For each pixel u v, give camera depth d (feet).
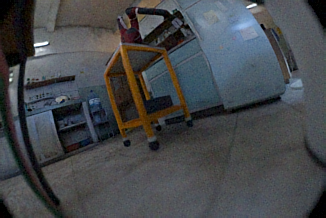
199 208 0.568
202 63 3.149
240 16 1.637
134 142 3.565
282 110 1.244
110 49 9.220
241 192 0.524
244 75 2.091
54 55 5.281
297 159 0.356
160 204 0.735
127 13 3.185
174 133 3.068
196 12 2.306
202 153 1.408
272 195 0.313
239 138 1.319
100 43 8.497
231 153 1.089
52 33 4.923
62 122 4.479
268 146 0.795
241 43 1.905
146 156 2.019
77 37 6.796
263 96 1.881
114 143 4.511
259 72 1.824
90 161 2.610
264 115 1.542
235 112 2.663
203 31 2.403
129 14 3.244
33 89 4.000
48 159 3.135
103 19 7.745
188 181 0.947
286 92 1.875
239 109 2.765
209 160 1.170
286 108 1.196
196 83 3.447
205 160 1.207
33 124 2.948
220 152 1.229
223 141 1.474
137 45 2.416
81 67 6.964
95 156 3.065
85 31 7.399
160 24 4.645
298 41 0.226
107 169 1.820
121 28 3.024
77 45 6.797
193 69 3.390
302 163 0.277
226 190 0.626
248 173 0.661
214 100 3.195
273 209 0.214
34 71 4.045
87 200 0.878
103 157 2.736
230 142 1.345
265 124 1.240
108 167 1.915
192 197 0.712
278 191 0.299
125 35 2.892
